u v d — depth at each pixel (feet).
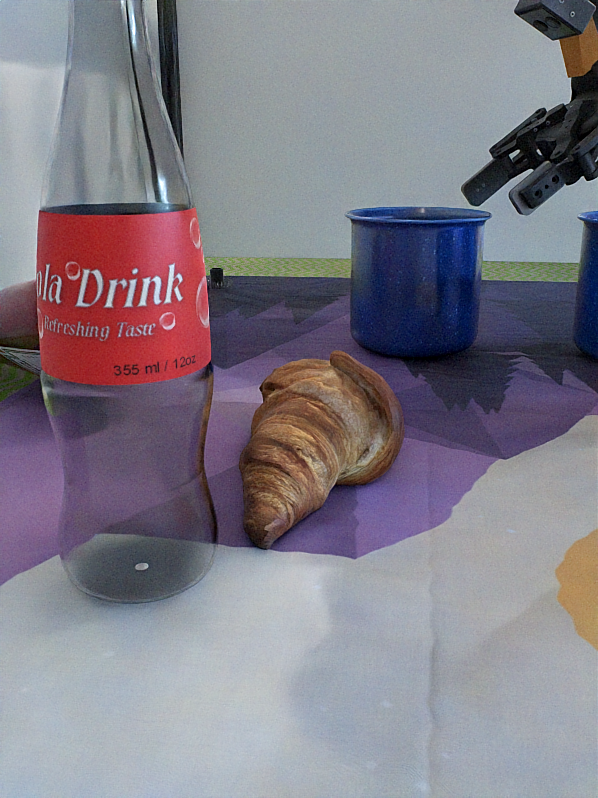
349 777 0.655
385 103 3.216
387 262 1.793
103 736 0.703
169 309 0.791
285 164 3.360
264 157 3.364
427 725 0.710
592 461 1.289
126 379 0.791
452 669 0.787
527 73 3.094
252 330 2.183
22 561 1.000
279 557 1.007
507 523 1.087
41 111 2.250
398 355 1.868
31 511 1.135
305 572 0.971
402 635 0.845
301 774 0.659
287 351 1.967
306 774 0.659
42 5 2.216
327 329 2.186
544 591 0.923
